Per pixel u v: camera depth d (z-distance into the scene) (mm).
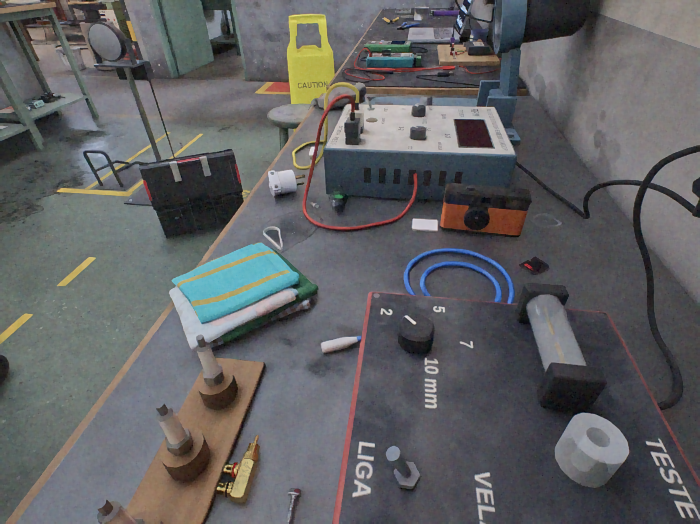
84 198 2521
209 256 547
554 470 228
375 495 219
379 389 271
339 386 377
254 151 3095
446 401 263
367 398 266
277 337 427
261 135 3370
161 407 269
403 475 221
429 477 226
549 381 246
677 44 540
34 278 1899
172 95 4371
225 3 5798
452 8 2489
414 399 265
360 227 589
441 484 223
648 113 588
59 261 2001
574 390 243
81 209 2412
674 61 543
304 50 2104
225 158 2007
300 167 754
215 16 6382
